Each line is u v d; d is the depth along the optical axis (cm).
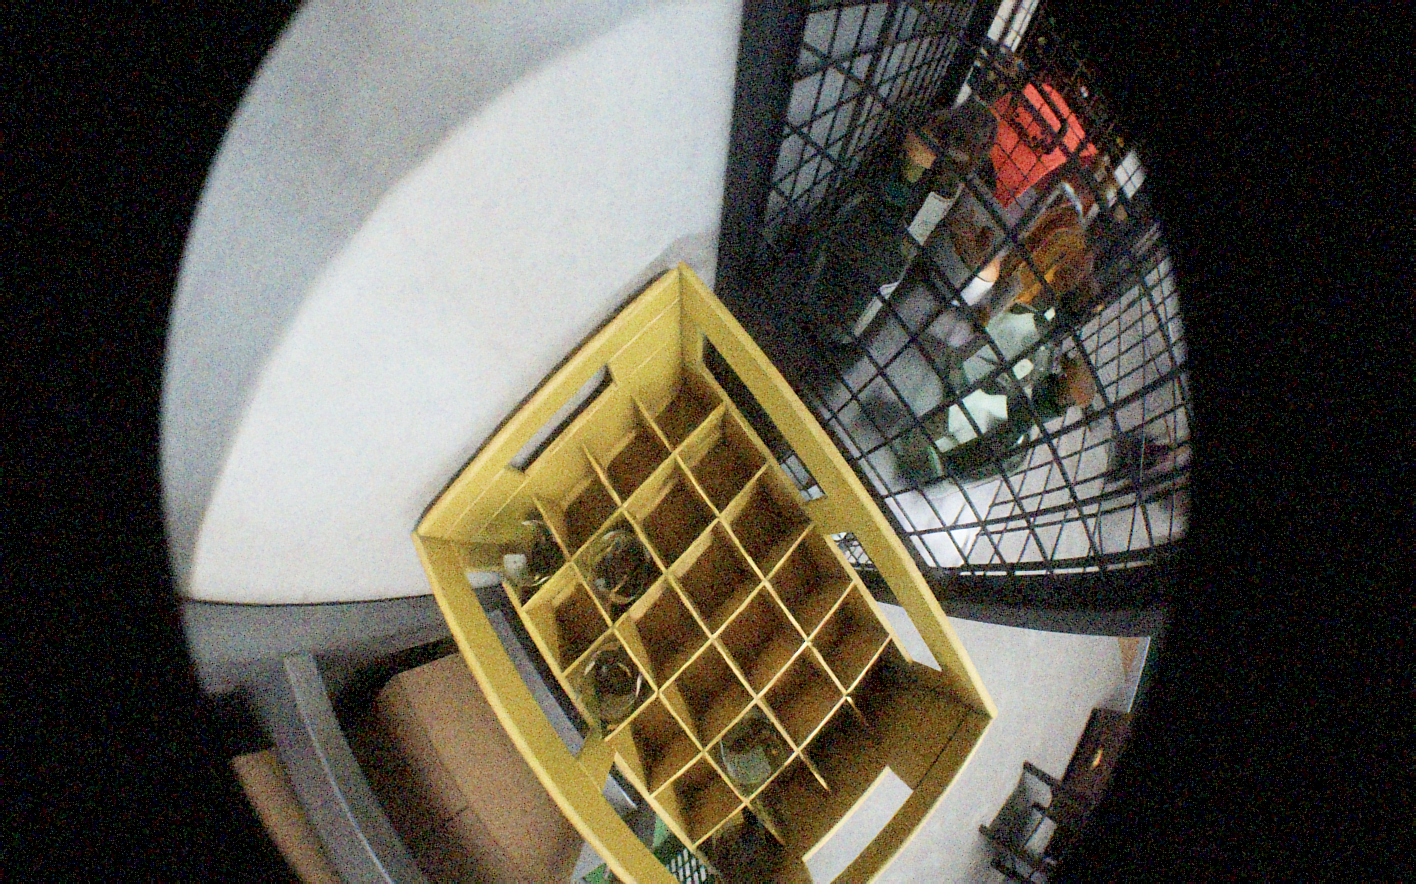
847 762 28.1
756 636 36.7
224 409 6.9
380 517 20.3
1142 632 7.7
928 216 32.4
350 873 9.1
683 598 30.5
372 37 5.3
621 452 41.4
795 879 20.3
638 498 34.2
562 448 31.3
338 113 6.1
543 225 17.1
